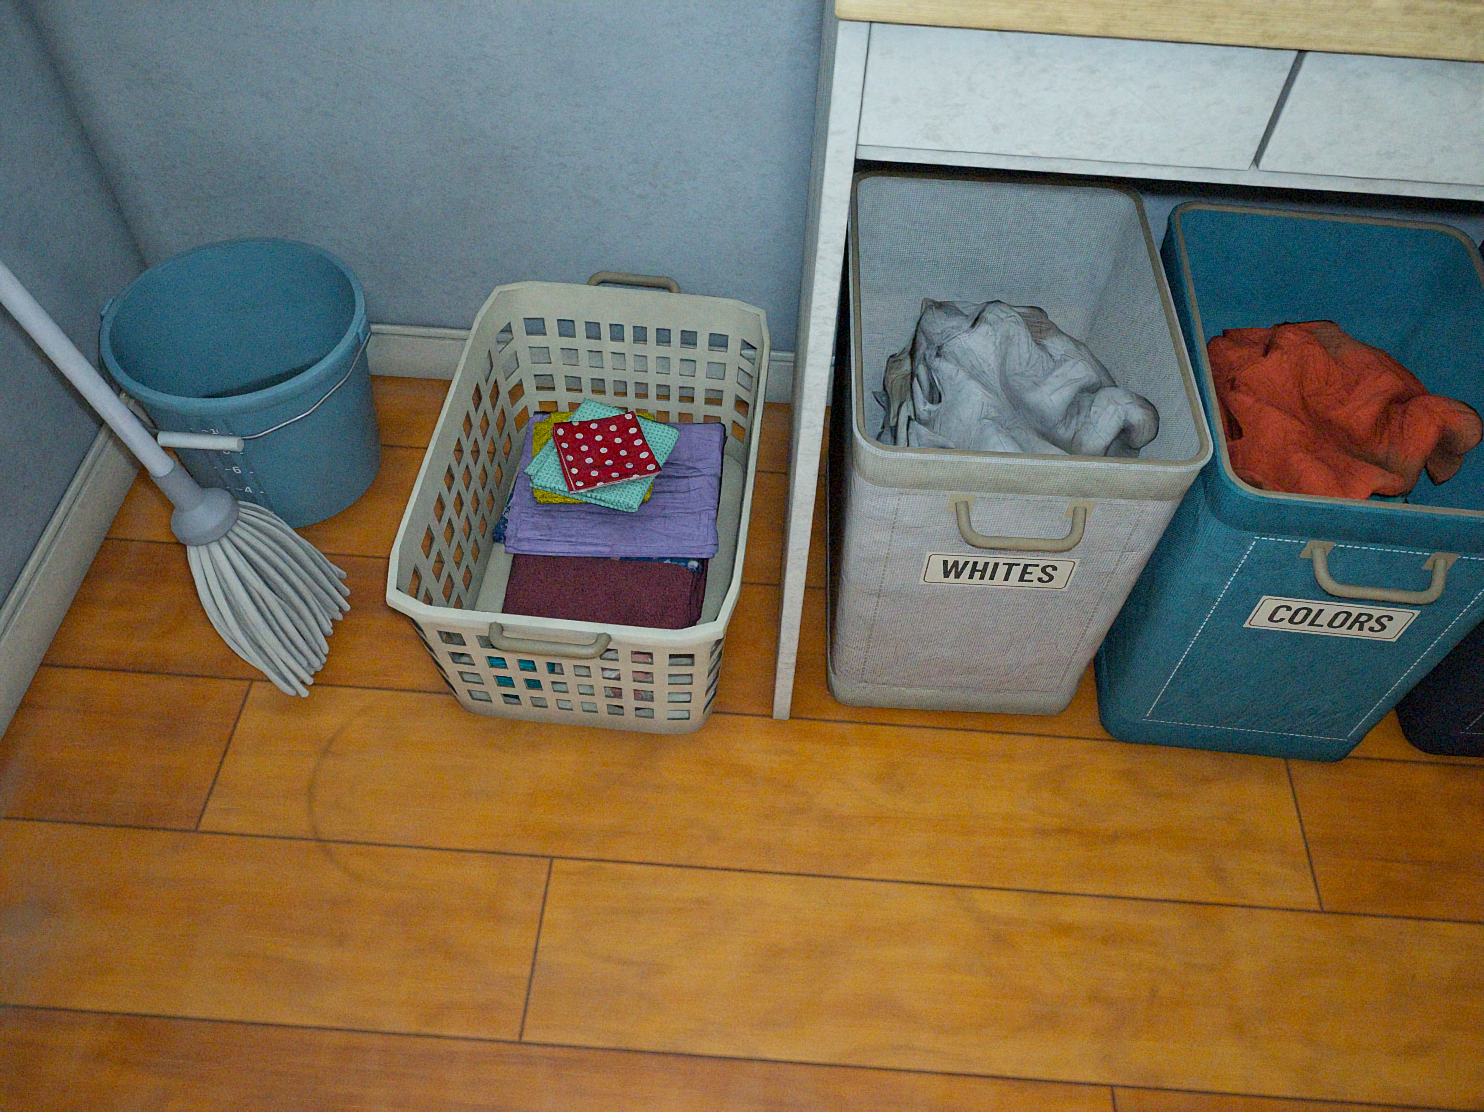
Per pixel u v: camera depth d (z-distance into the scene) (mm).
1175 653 1234
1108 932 1255
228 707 1381
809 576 1531
